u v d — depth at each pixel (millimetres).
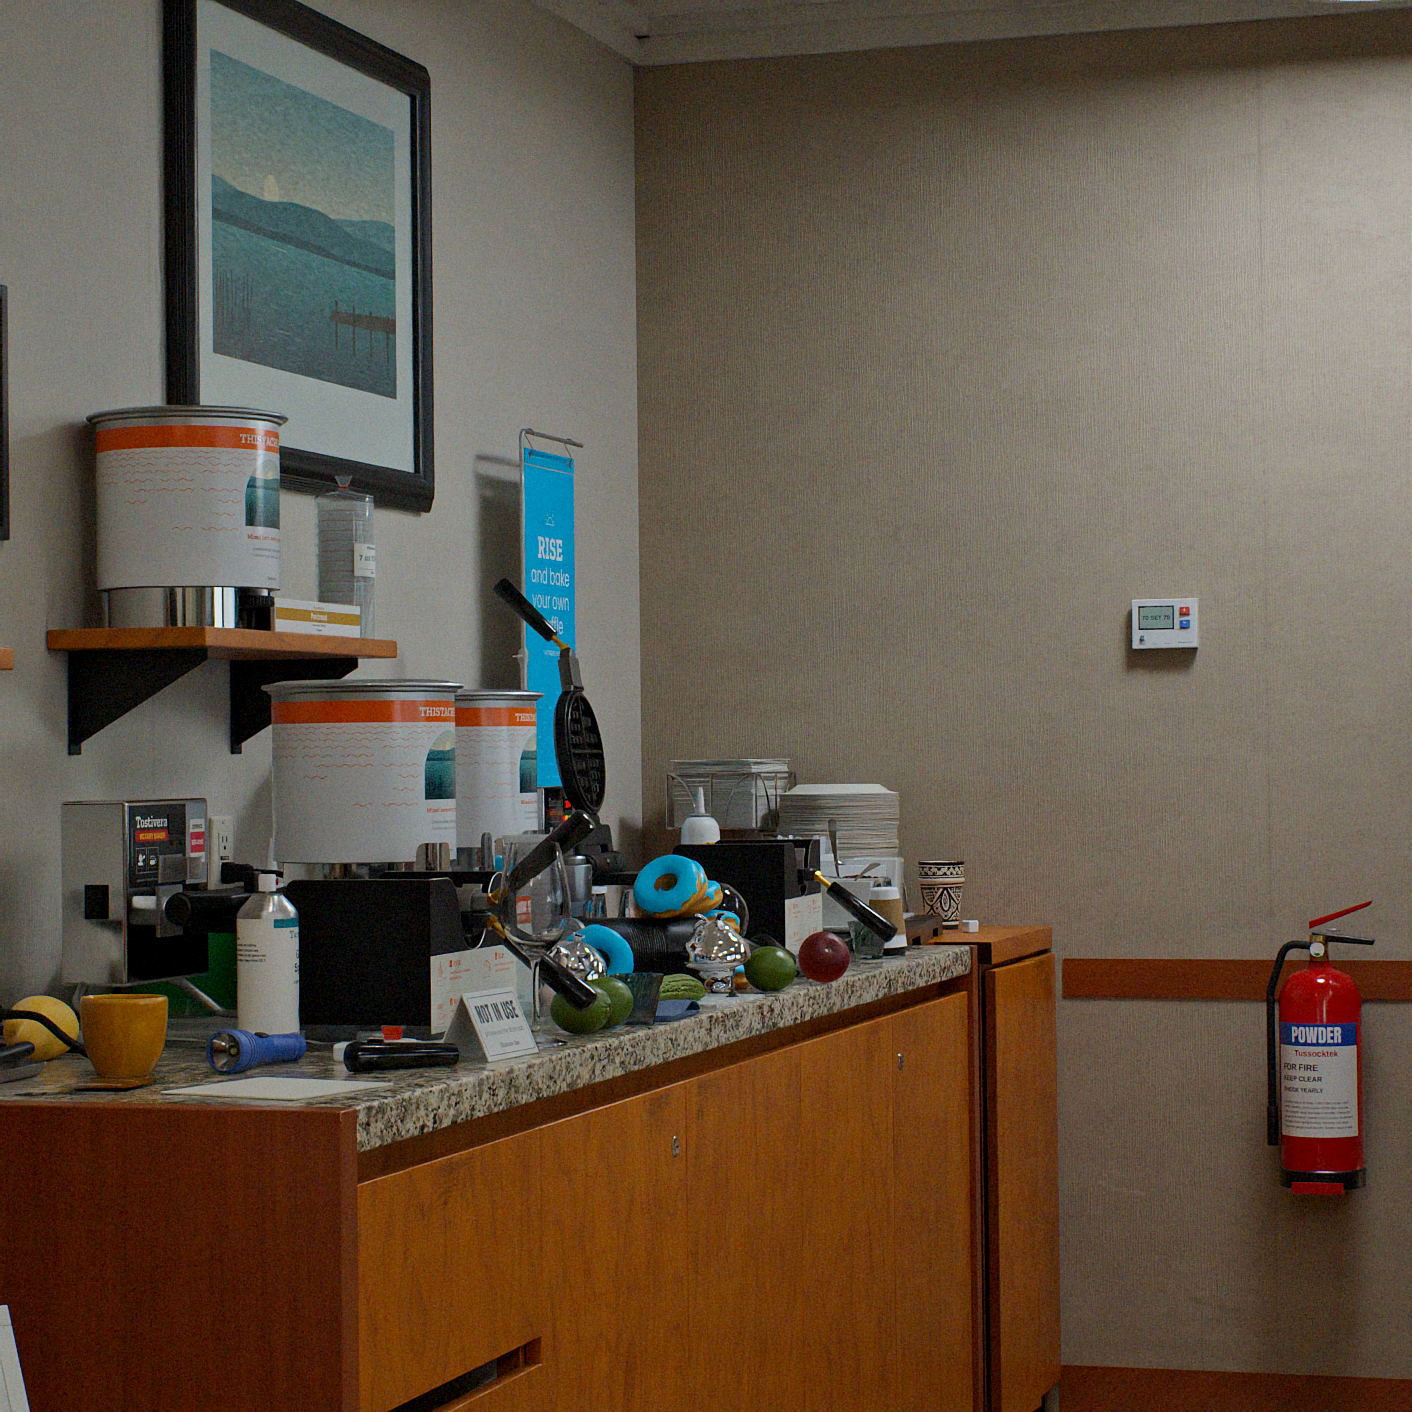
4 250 4143
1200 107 6200
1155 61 6225
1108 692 6235
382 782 4175
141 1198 3153
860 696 6373
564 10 6090
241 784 4770
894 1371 5108
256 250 4820
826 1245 4745
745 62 6457
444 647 5524
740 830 6438
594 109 6296
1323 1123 5941
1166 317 6213
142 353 4496
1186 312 6202
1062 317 6270
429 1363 3318
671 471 6489
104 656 4277
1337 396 6120
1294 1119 5968
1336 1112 5942
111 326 4412
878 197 6376
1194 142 6202
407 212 5370
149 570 4206
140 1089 3326
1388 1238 6073
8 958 4123
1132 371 6230
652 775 6492
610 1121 3856
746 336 6449
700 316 6476
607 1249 3839
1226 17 6170
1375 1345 6077
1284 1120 5992
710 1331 4212
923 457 6344
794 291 6422
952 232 6333
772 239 6436
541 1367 3624
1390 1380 6065
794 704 6411
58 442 4268
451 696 4267
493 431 5758
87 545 4338
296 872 4218
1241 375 6171
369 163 5224
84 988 3892
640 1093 3980
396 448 5311
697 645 6469
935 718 6330
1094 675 6243
